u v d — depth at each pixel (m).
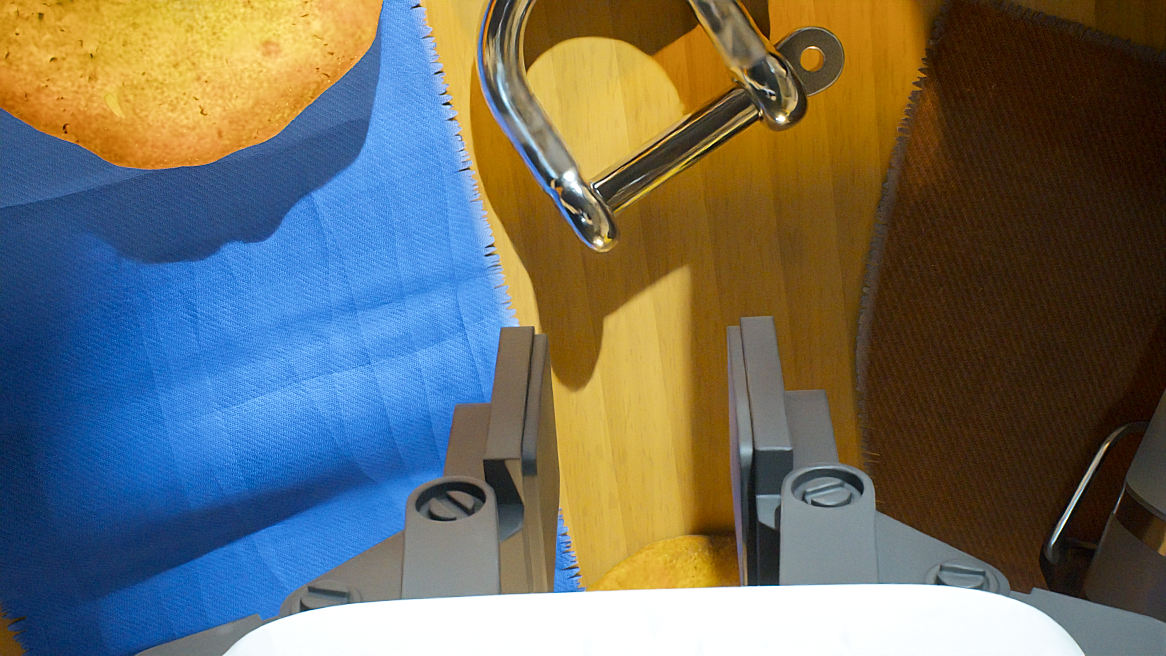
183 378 0.371
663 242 0.392
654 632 0.192
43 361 0.363
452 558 0.220
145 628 0.392
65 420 0.367
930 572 0.219
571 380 0.399
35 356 0.362
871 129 0.396
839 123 0.393
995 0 0.391
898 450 0.429
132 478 0.368
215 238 0.363
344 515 0.395
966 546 0.445
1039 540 0.451
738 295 0.402
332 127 0.361
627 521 0.417
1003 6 0.392
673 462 0.414
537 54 0.368
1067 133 0.408
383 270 0.376
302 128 0.360
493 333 0.385
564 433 0.404
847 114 0.393
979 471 0.437
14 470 0.364
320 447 0.379
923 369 0.422
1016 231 0.414
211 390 0.372
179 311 0.367
